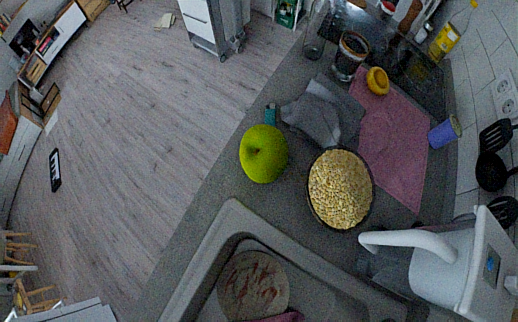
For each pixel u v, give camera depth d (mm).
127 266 1062
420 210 339
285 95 420
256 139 287
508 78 185
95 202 1191
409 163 373
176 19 1859
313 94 416
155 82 1550
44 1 1168
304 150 379
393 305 275
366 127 399
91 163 1294
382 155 378
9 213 1022
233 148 378
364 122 403
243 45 1686
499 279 72
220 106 1463
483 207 99
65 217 1124
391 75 452
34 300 781
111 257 1070
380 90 398
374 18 543
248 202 346
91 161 1300
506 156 184
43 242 1014
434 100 436
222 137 1380
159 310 275
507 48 184
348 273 305
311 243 324
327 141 351
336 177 268
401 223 332
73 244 1061
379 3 2141
